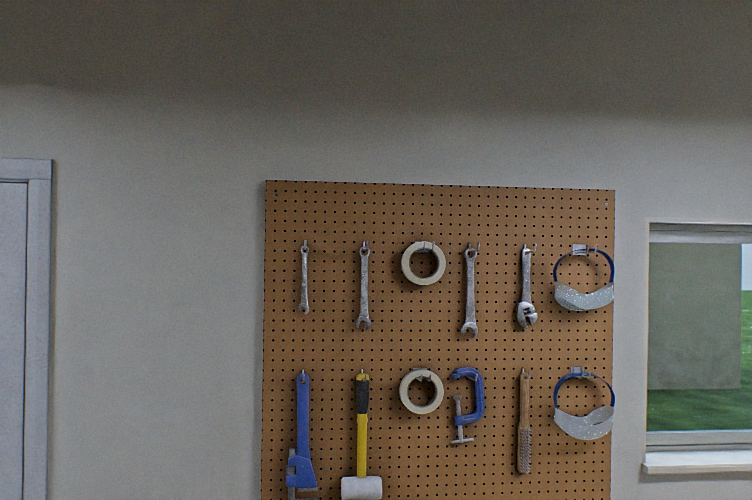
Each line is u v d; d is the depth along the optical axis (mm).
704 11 1922
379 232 1781
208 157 1747
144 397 1727
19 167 1675
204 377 1746
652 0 1902
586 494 1853
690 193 1916
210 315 1748
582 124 1876
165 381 1734
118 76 1719
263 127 1765
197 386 1744
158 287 1731
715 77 1926
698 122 1919
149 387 1729
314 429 1759
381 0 1804
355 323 1748
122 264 1720
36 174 1682
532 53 1857
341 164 1791
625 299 1892
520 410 1814
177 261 1737
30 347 1681
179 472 1738
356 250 1773
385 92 1806
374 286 1779
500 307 1822
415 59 1816
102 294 1714
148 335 1728
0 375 1685
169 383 1735
